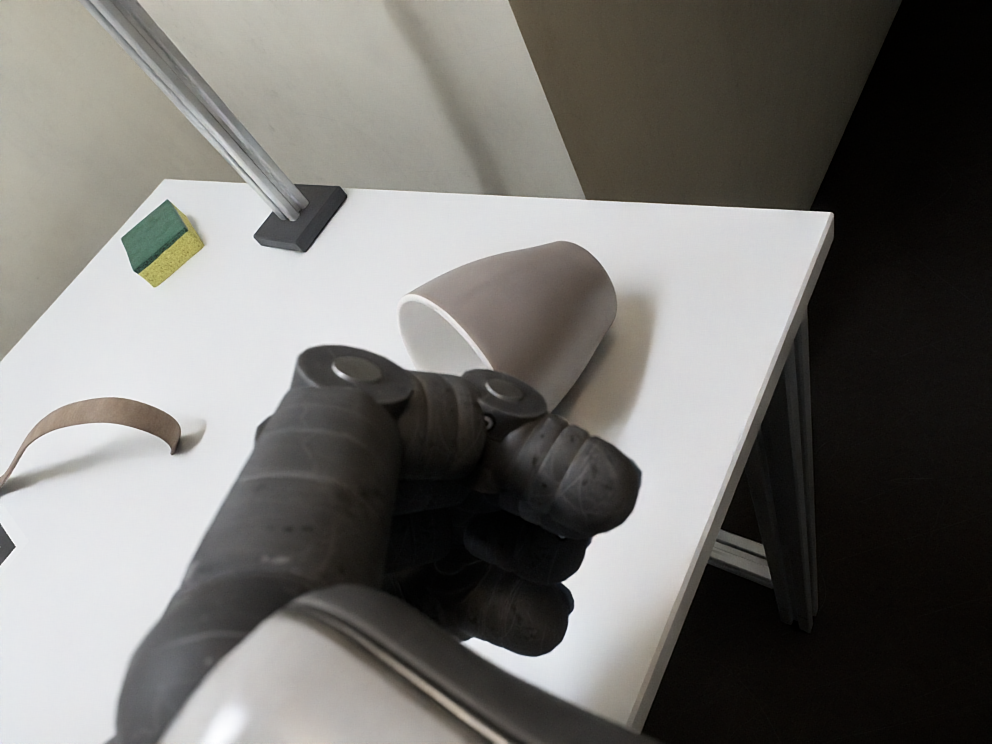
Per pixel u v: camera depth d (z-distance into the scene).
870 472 0.916
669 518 0.238
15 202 0.649
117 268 0.591
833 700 0.790
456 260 0.380
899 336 1.007
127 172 0.724
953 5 1.350
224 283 0.487
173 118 0.749
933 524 0.847
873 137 1.248
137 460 0.407
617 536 0.243
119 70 0.694
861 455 0.934
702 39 0.670
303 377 0.093
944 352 0.964
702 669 0.870
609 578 0.236
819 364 1.038
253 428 0.375
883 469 0.911
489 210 0.393
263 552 0.060
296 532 0.063
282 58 0.612
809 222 0.285
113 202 0.720
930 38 1.326
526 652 0.153
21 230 0.659
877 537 0.867
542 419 0.112
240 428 0.380
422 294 0.241
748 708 0.823
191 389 0.426
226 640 0.050
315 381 0.093
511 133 0.538
